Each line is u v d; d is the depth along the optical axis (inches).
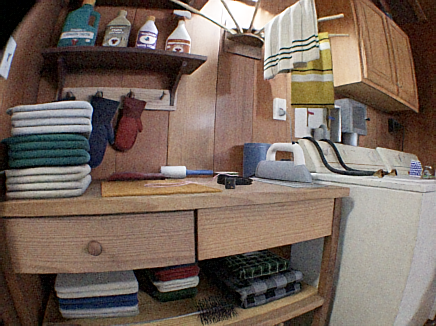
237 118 47.65
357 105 57.24
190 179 39.64
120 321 25.69
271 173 37.25
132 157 38.45
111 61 31.02
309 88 42.90
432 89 67.39
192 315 29.84
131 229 19.93
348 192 33.44
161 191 22.19
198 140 44.15
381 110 74.43
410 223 27.96
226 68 45.23
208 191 24.22
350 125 56.11
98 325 23.61
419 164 52.52
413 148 77.72
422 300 35.30
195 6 37.20
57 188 16.88
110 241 18.99
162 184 29.09
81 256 17.59
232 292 33.58
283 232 29.46
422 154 74.62
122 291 26.56
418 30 65.89
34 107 14.59
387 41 54.56
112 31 29.27
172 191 22.40
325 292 35.05
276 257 38.43
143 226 20.48
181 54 32.83
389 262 30.47
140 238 20.40
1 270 14.60
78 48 24.67
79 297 23.87
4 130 17.25
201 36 41.68
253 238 27.35
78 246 17.43
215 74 44.25
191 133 43.34
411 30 68.59
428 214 28.71
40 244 15.43
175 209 21.46
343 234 37.94
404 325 31.93
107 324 24.35
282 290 34.75
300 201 30.34
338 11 50.62
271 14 48.99
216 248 25.15
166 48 35.10
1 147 16.90
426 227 28.86
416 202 27.24
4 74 13.96
